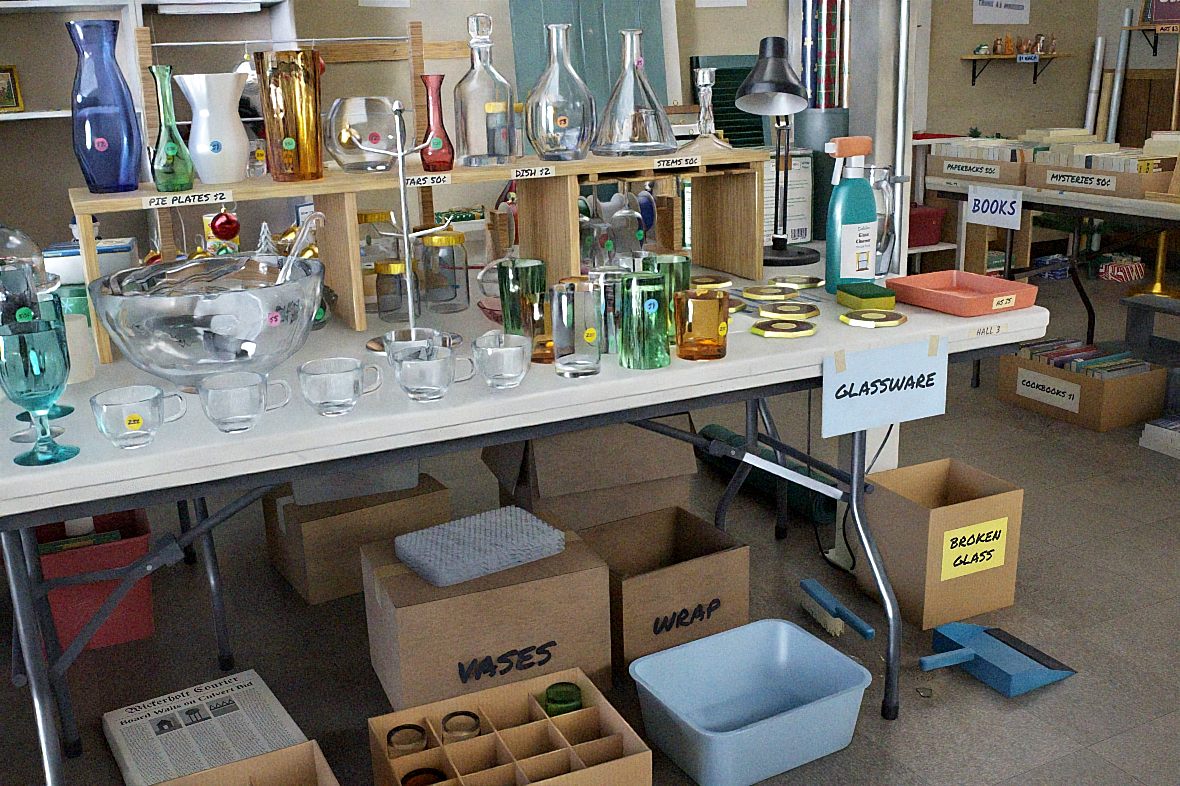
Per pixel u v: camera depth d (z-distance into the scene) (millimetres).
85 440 1327
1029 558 2653
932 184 3970
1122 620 2343
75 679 2238
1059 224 6059
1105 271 5880
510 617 2032
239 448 1310
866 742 1958
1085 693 2079
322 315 1835
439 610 1971
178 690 2191
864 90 2353
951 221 5852
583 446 2732
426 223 2210
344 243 1830
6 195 4158
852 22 2353
